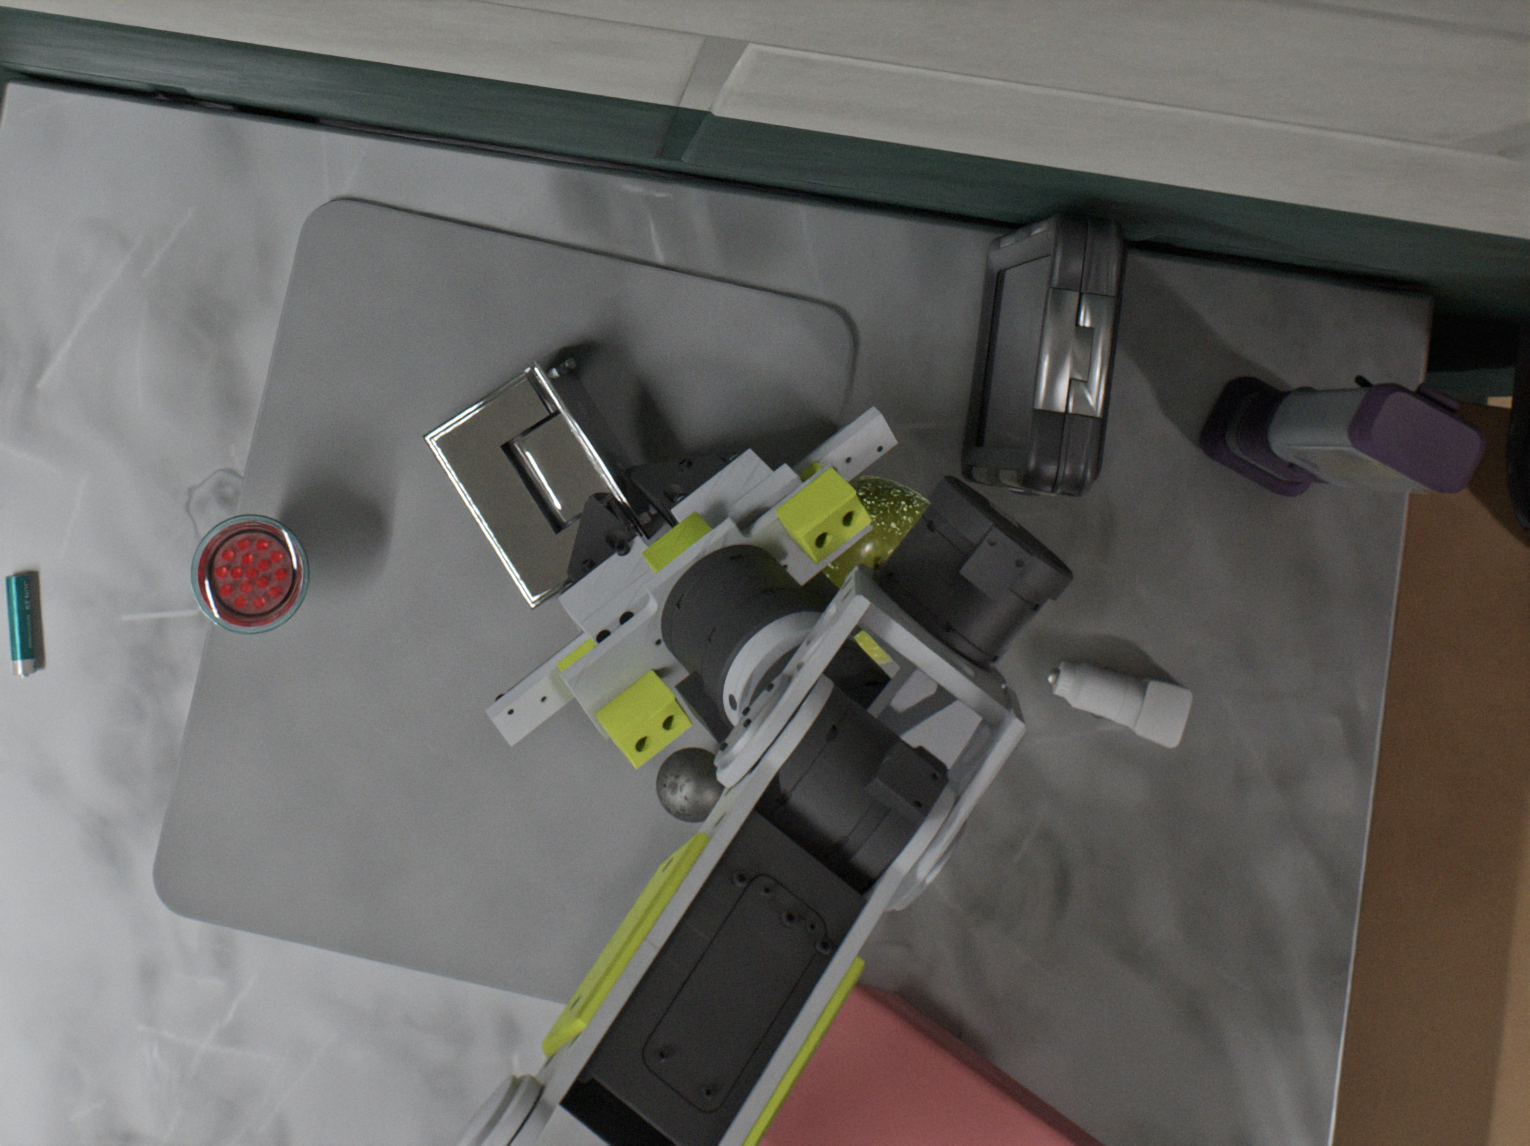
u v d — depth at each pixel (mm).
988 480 1379
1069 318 1282
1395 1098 1553
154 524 1468
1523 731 1575
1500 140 967
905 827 1156
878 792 1158
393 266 1479
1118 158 1154
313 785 1449
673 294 1477
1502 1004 1558
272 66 1285
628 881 1444
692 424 1470
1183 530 1468
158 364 1478
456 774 1450
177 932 1446
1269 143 1046
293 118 1533
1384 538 1468
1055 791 1454
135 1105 1436
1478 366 2002
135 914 1447
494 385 1472
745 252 1484
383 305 1476
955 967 1444
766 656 1284
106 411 1475
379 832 1447
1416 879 1566
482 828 1447
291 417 1470
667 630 1334
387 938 1441
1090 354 1280
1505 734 1574
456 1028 1440
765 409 1471
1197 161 1126
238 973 1443
